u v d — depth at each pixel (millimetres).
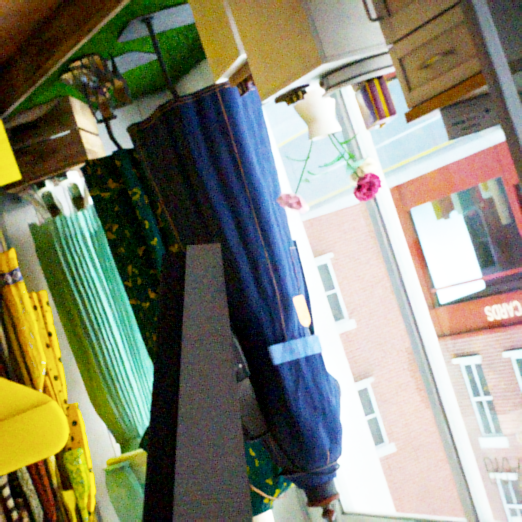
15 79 4837
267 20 3400
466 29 2856
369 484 5712
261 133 4183
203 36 3948
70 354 5555
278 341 4213
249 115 4146
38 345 4920
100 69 4497
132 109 5730
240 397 4179
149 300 4752
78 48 4353
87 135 5209
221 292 100
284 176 5709
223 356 94
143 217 4689
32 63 4654
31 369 4909
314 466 4210
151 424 90
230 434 87
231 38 3687
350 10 3279
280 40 3373
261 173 4146
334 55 3249
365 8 3133
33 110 5095
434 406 4529
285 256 4174
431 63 3029
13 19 4302
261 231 4132
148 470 86
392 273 4516
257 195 4118
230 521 81
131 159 4701
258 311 4170
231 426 88
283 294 4162
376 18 3138
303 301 4170
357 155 4493
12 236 5519
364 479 5707
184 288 102
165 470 86
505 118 2021
